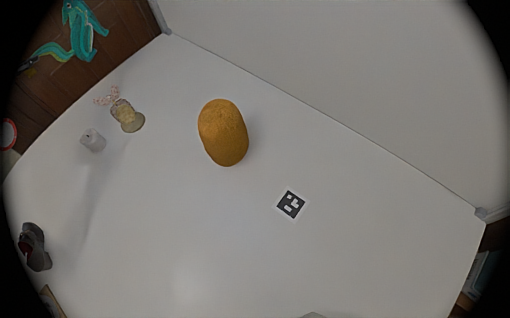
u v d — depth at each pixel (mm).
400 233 644
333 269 619
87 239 699
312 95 815
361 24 501
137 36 1271
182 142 837
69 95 1138
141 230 704
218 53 1014
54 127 929
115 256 671
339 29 549
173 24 1070
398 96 580
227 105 646
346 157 764
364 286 592
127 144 852
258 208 710
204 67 1004
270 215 698
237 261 647
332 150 780
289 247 654
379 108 656
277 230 677
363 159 757
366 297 579
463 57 396
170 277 637
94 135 797
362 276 604
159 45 1106
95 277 644
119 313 597
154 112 911
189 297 611
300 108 867
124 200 752
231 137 649
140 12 1197
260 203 716
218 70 988
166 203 738
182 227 700
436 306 546
